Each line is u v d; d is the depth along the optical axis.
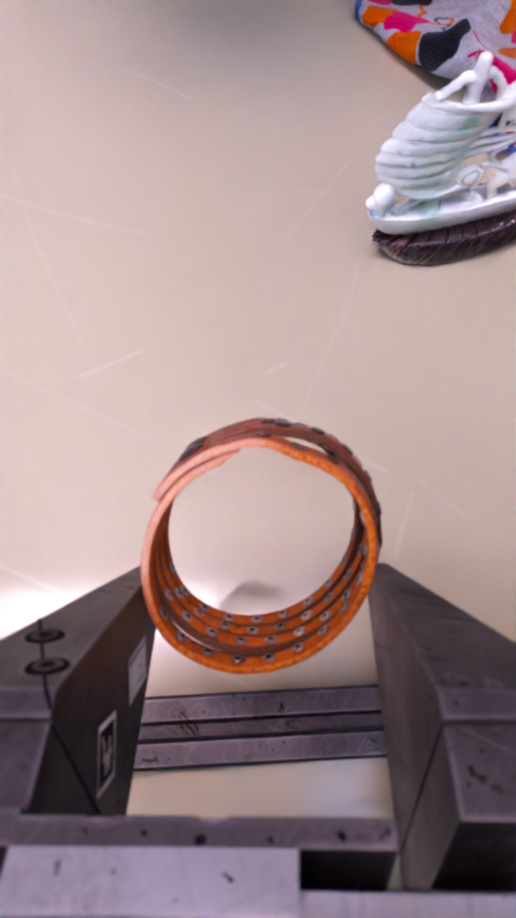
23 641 0.135
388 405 0.378
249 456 0.368
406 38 0.445
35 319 0.396
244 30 0.470
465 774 0.102
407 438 0.372
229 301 0.400
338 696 0.300
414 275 0.406
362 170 0.432
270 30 0.470
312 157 0.435
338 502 0.360
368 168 0.432
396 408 0.378
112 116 0.445
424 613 0.149
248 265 0.408
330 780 0.316
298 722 0.301
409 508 0.359
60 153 0.435
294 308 0.399
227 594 0.344
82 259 0.409
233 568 0.348
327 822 0.094
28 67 0.458
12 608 0.341
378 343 0.391
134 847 0.093
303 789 0.315
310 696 0.299
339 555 0.351
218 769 0.318
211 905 0.088
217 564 0.349
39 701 0.111
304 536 0.354
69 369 0.385
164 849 0.093
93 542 0.352
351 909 0.092
